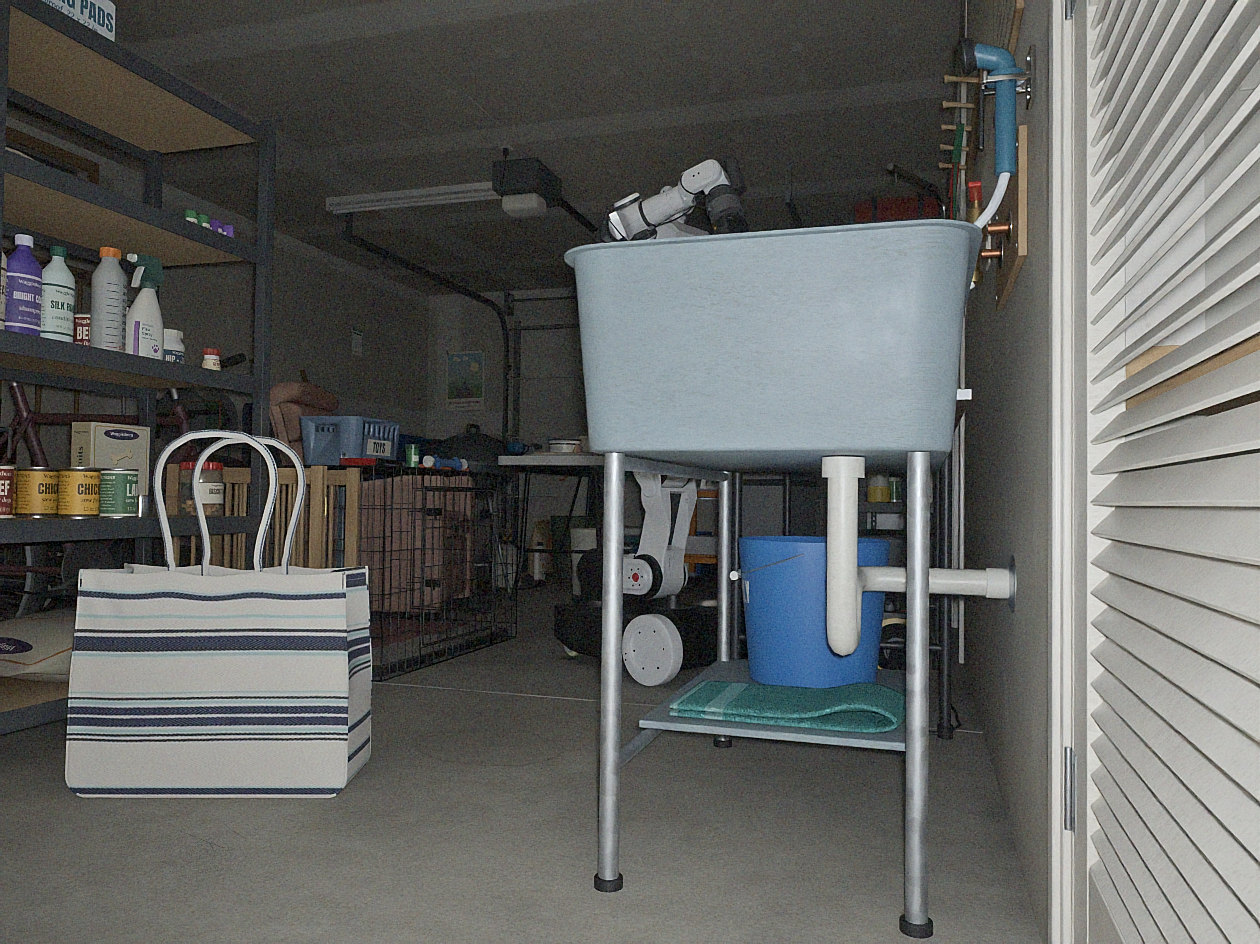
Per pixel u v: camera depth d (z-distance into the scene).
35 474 1.939
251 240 6.396
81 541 2.670
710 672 1.832
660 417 1.200
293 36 3.829
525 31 3.762
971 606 2.608
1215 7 0.504
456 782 1.692
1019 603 1.371
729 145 4.937
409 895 1.209
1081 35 0.866
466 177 5.486
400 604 3.806
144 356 1.982
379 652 2.789
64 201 1.935
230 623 1.591
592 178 5.473
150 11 3.646
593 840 1.413
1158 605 0.624
